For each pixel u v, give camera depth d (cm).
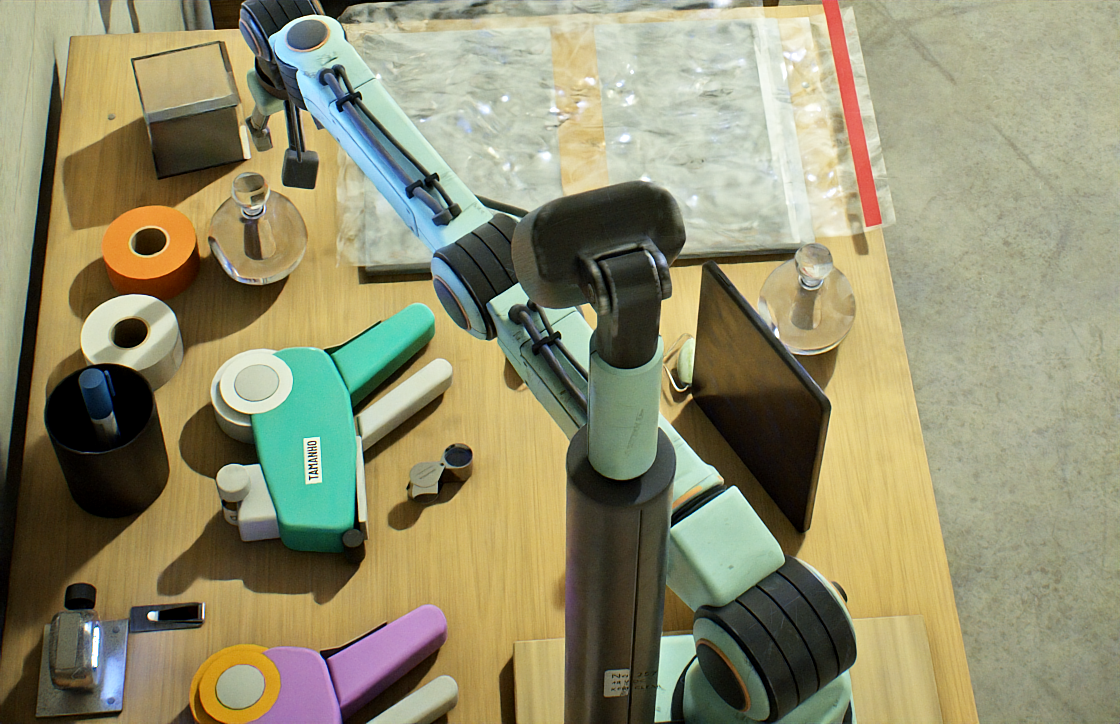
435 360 173.8
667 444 105.0
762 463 168.8
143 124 191.8
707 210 187.4
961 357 283.0
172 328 174.0
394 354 173.9
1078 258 294.5
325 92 146.5
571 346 135.2
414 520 167.7
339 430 168.2
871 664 159.9
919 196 300.1
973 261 293.3
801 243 185.7
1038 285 291.2
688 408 175.5
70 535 165.3
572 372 134.2
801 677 125.9
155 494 167.0
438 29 200.9
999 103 312.0
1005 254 294.3
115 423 163.0
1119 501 270.2
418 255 182.8
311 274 182.2
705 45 199.9
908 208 298.6
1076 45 320.1
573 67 197.2
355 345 173.9
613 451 100.9
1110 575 263.4
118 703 156.4
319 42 148.2
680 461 131.1
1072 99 313.2
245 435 169.8
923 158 304.6
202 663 159.1
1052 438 275.7
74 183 187.2
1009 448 274.4
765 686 125.5
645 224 95.5
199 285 180.9
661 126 193.3
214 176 188.5
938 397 278.8
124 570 163.7
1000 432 275.9
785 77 197.5
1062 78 315.7
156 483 166.3
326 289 181.3
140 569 163.8
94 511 165.9
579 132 192.2
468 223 140.2
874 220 186.3
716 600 127.1
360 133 144.6
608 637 113.0
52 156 195.4
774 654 125.1
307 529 162.7
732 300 160.2
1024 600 260.6
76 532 165.5
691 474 130.3
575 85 195.8
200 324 178.4
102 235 183.8
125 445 159.5
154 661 159.0
